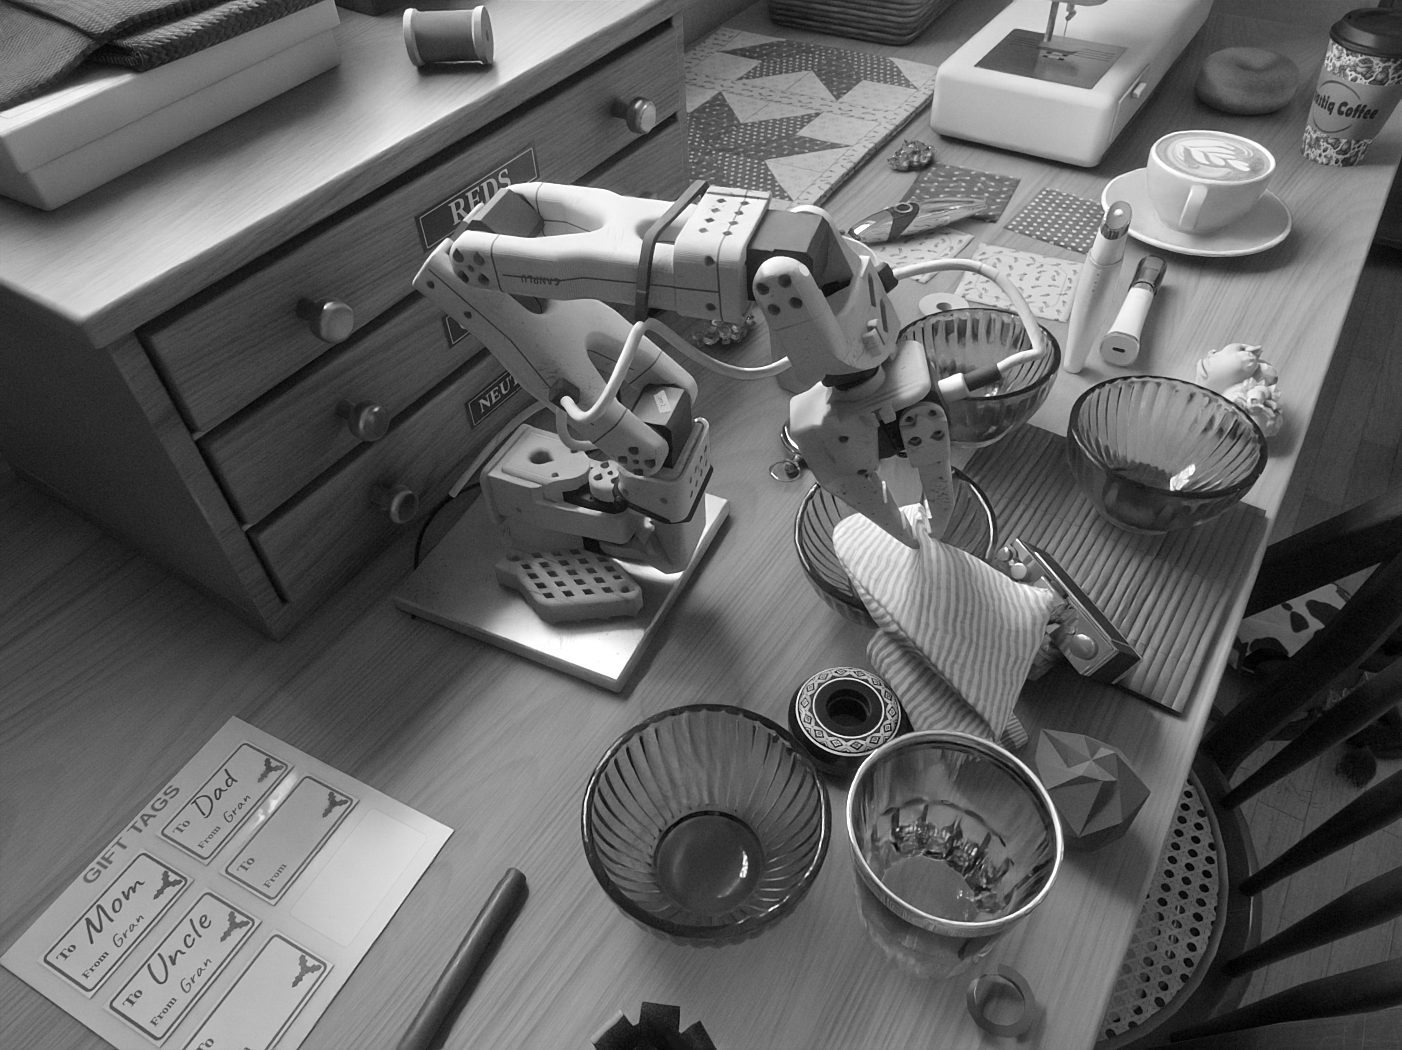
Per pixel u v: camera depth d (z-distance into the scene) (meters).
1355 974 0.524
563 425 0.459
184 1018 0.424
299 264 0.471
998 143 0.931
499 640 0.549
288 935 0.447
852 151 0.938
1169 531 0.593
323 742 0.519
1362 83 0.843
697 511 0.532
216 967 0.438
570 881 0.461
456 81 0.540
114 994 0.431
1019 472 0.633
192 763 0.512
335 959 0.439
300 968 0.436
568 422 0.463
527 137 0.570
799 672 0.538
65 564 0.617
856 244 0.673
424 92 0.532
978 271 0.431
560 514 0.537
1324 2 2.233
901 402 0.410
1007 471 0.634
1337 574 0.705
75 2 0.475
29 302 0.408
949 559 0.470
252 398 0.478
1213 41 1.113
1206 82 0.981
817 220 0.395
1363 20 0.850
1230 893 0.752
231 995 0.429
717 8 1.253
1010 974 0.412
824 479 0.447
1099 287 0.650
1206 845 0.778
